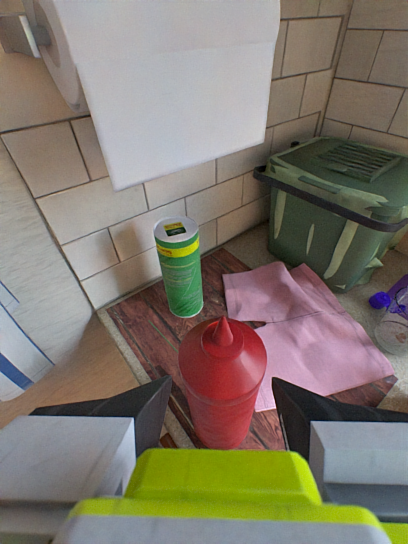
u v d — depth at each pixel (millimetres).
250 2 258
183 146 298
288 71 483
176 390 397
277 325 468
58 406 93
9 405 515
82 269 442
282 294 508
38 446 71
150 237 494
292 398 104
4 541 51
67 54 200
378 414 87
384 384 398
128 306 512
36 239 377
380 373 404
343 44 535
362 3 485
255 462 51
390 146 552
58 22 187
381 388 393
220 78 281
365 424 79
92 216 402
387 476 70
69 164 344
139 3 206
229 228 629
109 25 200
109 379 676
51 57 232
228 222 615
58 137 320
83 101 234
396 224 350
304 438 86
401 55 476
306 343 444
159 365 425
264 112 344
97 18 194
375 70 514
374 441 72
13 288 395
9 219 342
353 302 511
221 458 52
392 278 554
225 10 246
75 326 510
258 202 645
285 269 531
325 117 628
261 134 363
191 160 315
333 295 515
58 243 394
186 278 418
